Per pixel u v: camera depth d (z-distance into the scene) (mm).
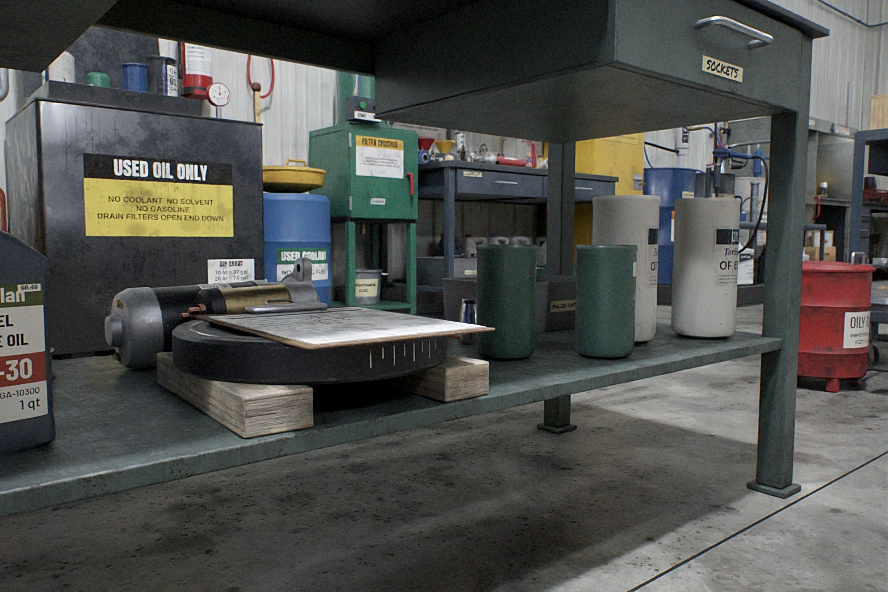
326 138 3675
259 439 630
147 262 2663
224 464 604
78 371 946
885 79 8714
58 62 2709
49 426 606
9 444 580
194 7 1110
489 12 1067
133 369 962
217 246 2836
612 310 1038
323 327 756
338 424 682
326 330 732
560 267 1695
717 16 977
